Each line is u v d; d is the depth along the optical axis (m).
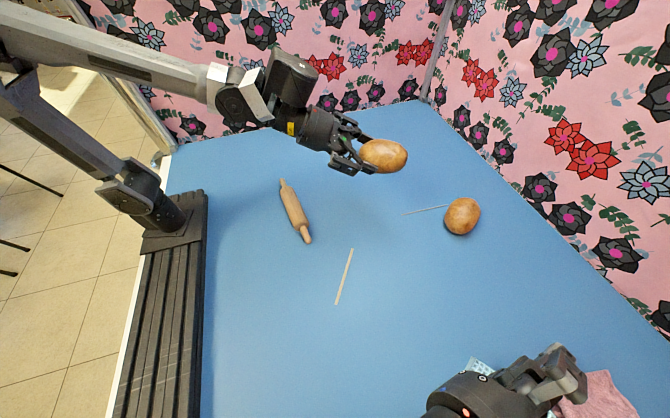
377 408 0.395
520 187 0.656
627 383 0.408
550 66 0.517
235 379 0.424
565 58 0.488
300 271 0.542
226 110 0.345
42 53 0.263
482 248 0.566
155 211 0.495
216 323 0.480
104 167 0.397
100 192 0.410
